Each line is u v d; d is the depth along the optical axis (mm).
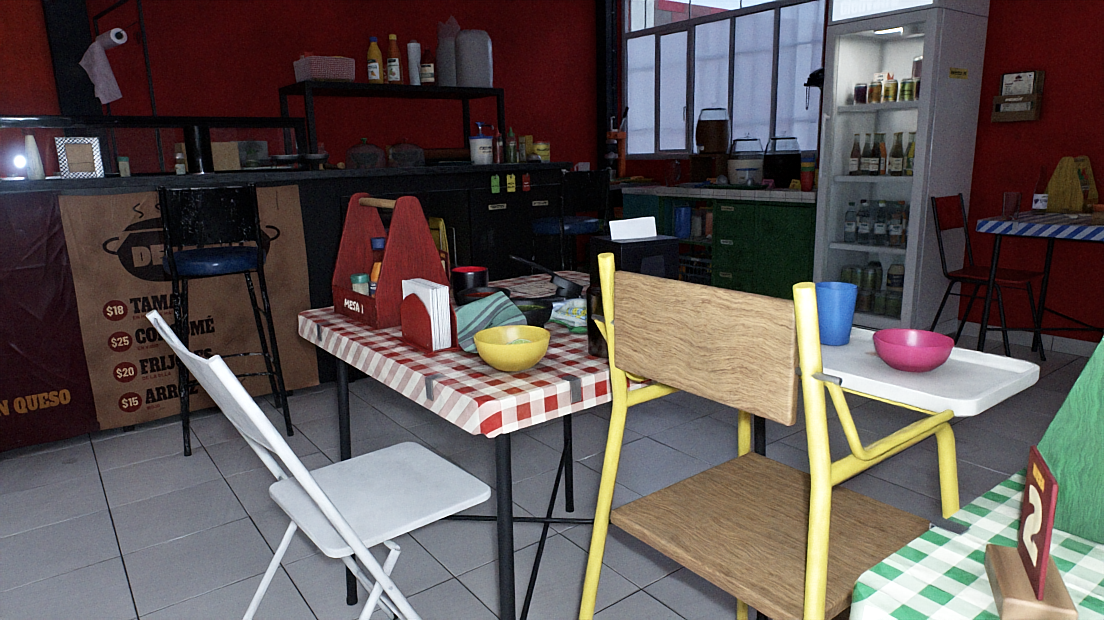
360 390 3320
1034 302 3702
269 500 2272
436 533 2048
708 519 968
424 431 2808
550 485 2326
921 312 3698
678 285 811
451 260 3968
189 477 2451
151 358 2878
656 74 5676
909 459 2451
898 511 976
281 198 3091
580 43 5850
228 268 2596
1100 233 2759
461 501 1304
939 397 860
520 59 5576
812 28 4562
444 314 1240
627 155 6080
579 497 2240
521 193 3869
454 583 1808
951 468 894
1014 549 560
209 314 2984
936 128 3488
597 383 1099
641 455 2538
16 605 1762
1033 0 3510
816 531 727
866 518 960
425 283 1271
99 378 2779
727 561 868
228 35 4444
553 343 1278
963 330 4008
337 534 1201
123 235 2753
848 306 1125
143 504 2266
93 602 1766
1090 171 3392
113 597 1785
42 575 1888
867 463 764
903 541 902
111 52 4131
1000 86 3673
